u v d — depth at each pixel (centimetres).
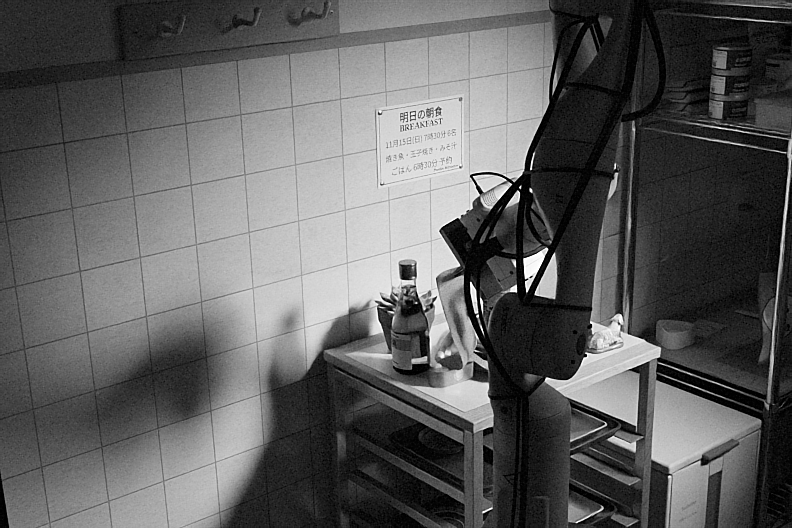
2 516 95.5
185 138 175.6
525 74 219.6
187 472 191.5
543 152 126.6
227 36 174.1
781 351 225.6
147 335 179.9
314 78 188.3
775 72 236.6
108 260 172.3
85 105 163.9
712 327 266.6
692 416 229.4
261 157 185.4
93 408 176.9
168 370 184.0
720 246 276.9
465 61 208.8
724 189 272.1
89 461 178.8
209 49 172.8
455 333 183.9
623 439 204.4
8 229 161.1
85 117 164.4
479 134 215.7
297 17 181.4
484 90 213.7
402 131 203.1
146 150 171.9
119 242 172.8
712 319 272.0
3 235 160.9
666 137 252.7
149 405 183.4
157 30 166.3
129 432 182.2
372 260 206.2
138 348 179.5
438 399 181.7
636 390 242.0
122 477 183.4
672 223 262.0
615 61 124.5
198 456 192.1
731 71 224.0
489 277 160.9
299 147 189.8
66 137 163.3
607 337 198.7
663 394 239.7
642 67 236.3
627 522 210.1
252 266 189.6
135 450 183.8
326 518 214.7
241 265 188.1
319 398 206.2
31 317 166.6
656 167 253.0
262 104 183.1
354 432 206.1
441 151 210.3
